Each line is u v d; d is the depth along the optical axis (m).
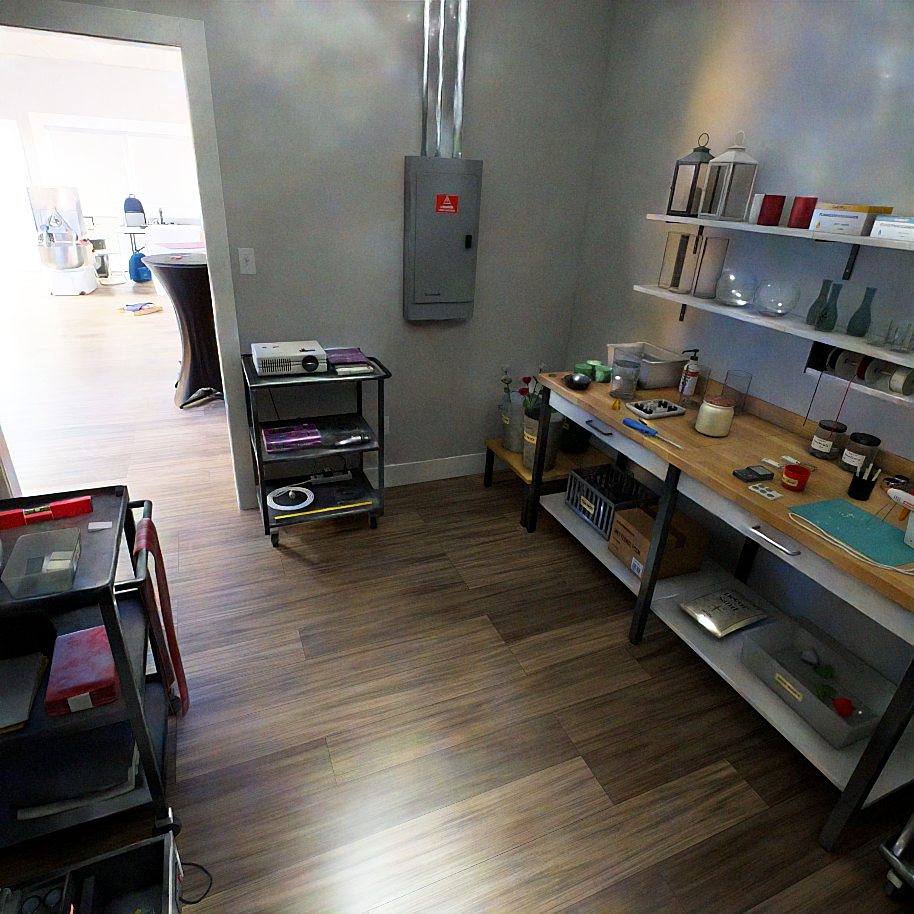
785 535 1.670
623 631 2.445
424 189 2.733
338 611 2.466
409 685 2.127
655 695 2.144
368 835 1.638
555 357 3.562
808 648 2.036
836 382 1.877
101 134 8.911
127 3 2.148
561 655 2.302
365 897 1.498
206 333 4.327
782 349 2.231
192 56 2.271
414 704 2.052
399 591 2.605
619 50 2.837
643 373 2.586
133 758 1.601
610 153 2.989
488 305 3.238
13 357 5.304
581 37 2.830
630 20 2.746
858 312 1.955
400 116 2.664
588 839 1.660
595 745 1.940
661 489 2.951
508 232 3.104
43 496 1.531
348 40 2.464
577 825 1.694
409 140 2.722
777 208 2.017
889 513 1.680
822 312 2.069
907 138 1.761
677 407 2.366
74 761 1.535
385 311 3.022
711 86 2.378
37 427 3.972
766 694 1.919
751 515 1.770
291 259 2.738
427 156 2.683
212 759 1.823
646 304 2.884
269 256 2.696
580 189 3.162
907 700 1.399
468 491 3.470
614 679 2.204
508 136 2.892
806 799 1.804
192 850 1.579
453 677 2.172
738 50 2.245
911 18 1.713
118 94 8.763
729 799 1.791
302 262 2.763
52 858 1.543
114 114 8.842
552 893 1.528
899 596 1.357
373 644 2.303
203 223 2.537
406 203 2.796
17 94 8.330
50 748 1.567
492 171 2.934
